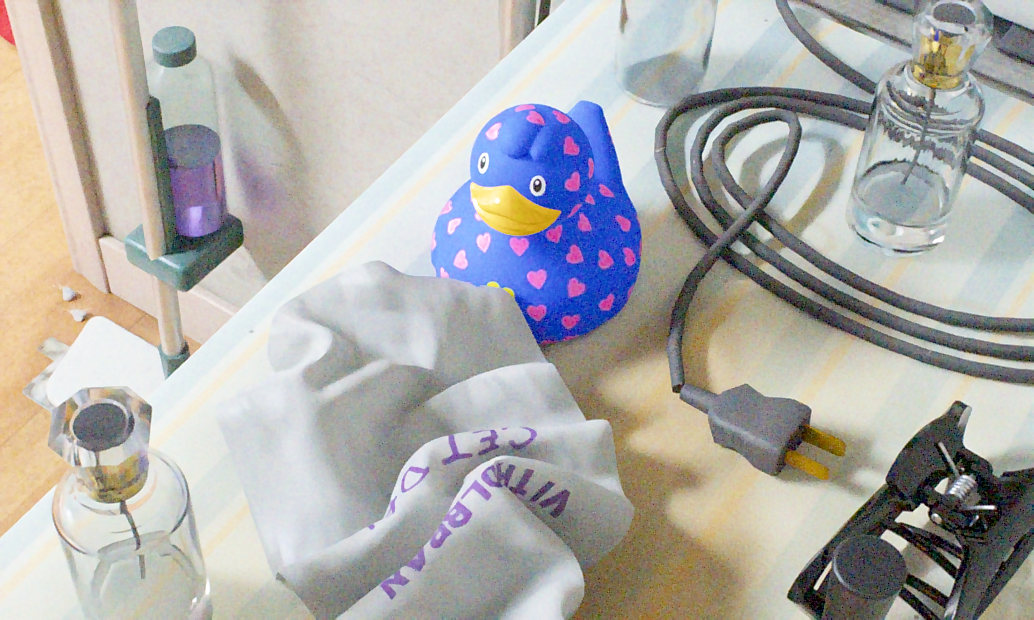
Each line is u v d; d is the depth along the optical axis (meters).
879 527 0.559
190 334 1.783
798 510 0.580
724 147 0.696
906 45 0.753
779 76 0.724
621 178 0.639
